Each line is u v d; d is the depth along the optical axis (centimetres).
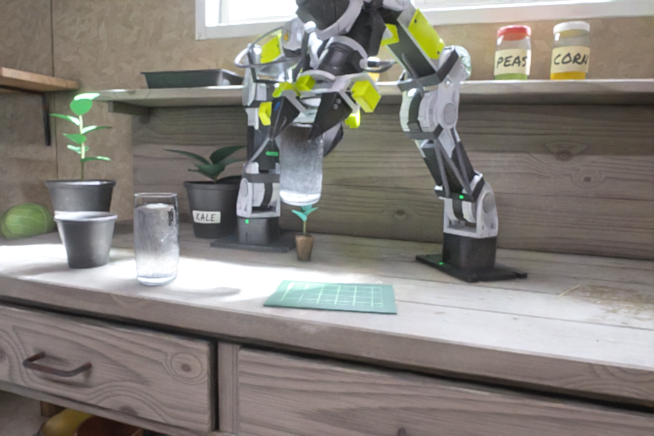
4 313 74.2
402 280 75.8
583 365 46.6
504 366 49.1
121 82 136.6
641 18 94.2
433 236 110.5
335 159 115.9
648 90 79.3
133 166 135.5
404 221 112.3
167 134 130.4
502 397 50.8
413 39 63.8
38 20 143.8
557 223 101.6
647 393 45.0
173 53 129.9
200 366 63.0
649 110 93.4
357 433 56.8
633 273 84.8
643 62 95.0
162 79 112.7
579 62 86.1
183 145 129.2
